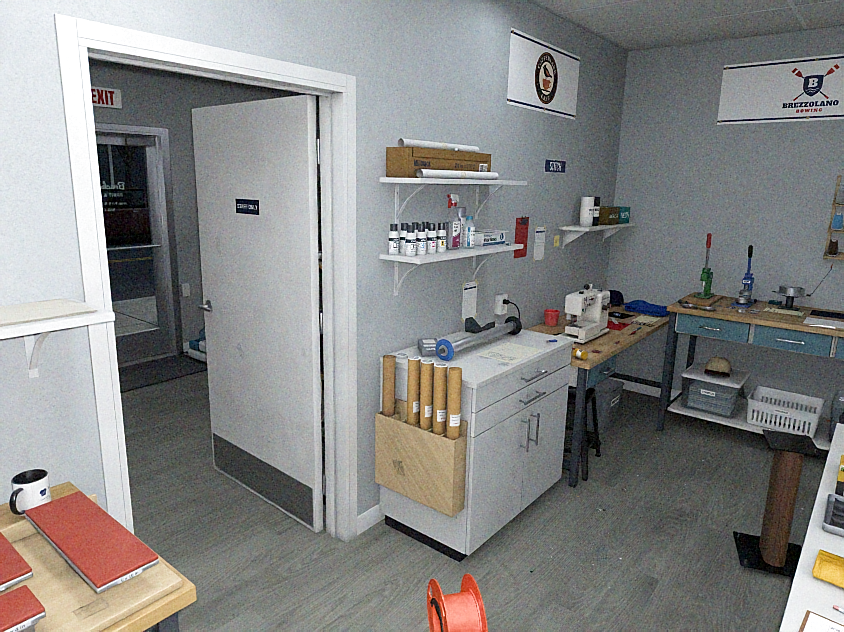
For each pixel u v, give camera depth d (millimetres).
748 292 3996
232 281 2965
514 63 3262
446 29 2765
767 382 4222
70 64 1561
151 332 5467
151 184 5255
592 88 4091
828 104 3747
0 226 1505
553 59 3596
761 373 4237
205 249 3095
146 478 3298
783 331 3495
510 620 2288
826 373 3984
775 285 4095
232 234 2898
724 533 2893
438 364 2451
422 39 2645
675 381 4636
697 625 2283
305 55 2161
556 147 3808
